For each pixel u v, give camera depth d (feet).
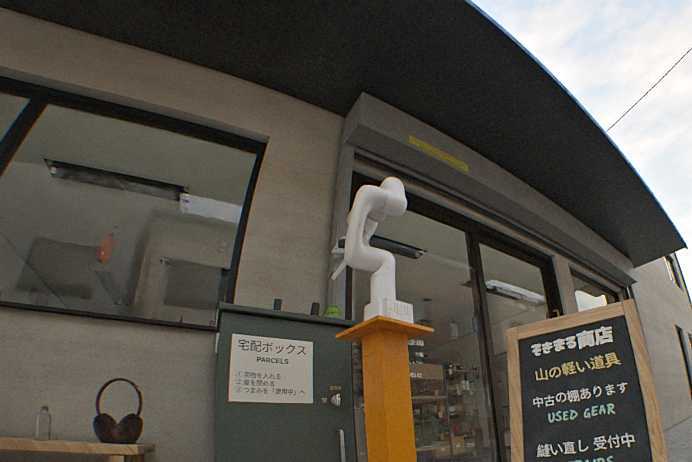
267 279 4.375
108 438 2.205
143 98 3.291
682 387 19.101
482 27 4.514
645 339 15.366
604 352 3.082
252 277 4.222
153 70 3.407
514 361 3.529
